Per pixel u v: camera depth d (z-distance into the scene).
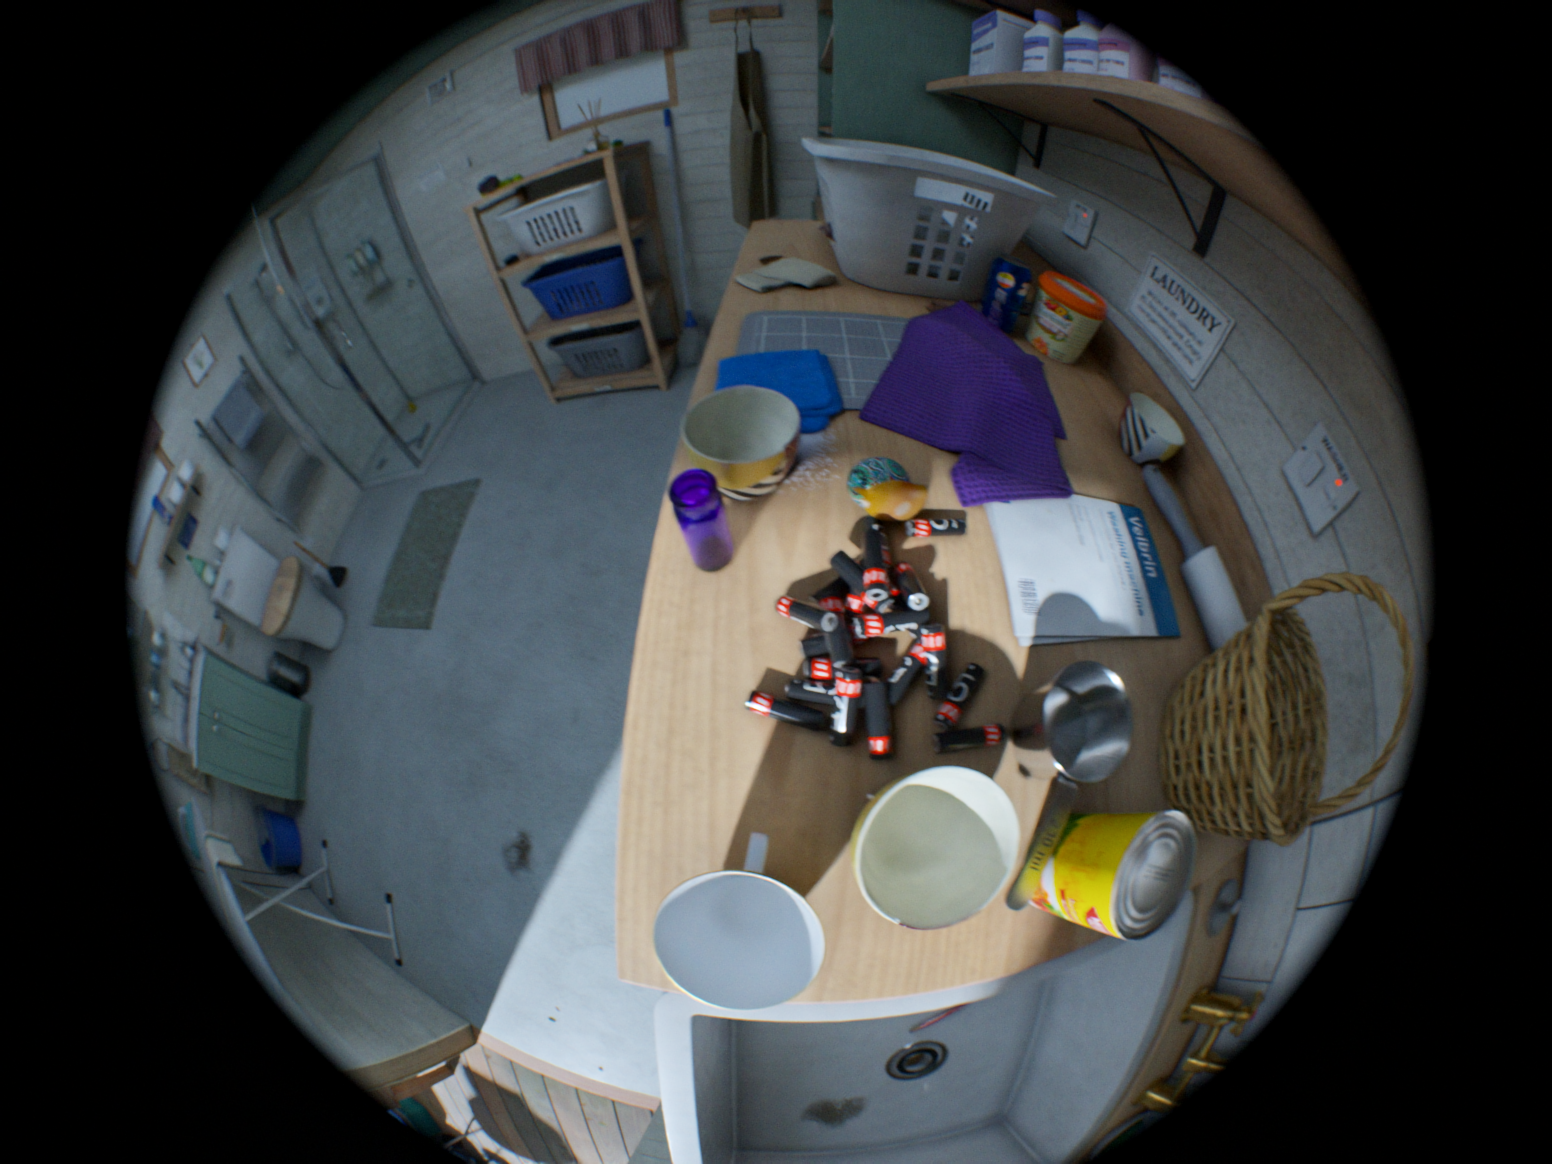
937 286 0.492
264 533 0.887
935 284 0.489
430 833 0.916
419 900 0.778
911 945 0.186
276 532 0.985
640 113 0.762
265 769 0.600
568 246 1.074
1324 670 0.119
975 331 0.467
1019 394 0.357
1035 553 0.302
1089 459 0.362
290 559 0.928
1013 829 0.168
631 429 1.674
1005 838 0.173
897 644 0.278
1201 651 0.259
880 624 0.256
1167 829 0.122
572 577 1.353
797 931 0.176
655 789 0.238
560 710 1.147
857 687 0.237
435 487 1.615
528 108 0.559
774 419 0.327
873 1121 0.192
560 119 0.701
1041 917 0.183
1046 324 0.418
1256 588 0.226
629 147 0.795
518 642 1.246
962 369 0.396
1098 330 0.450
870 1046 0.283
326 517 1.396
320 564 1.227
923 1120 0.178
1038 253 0.560
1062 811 0.176
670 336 1.914
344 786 0.927
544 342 1.844
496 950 0.749
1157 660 0.260
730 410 0.327
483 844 0.930
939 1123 0.166
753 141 0.918
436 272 1.210
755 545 0.315
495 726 1.114
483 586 1.347
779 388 0.384
